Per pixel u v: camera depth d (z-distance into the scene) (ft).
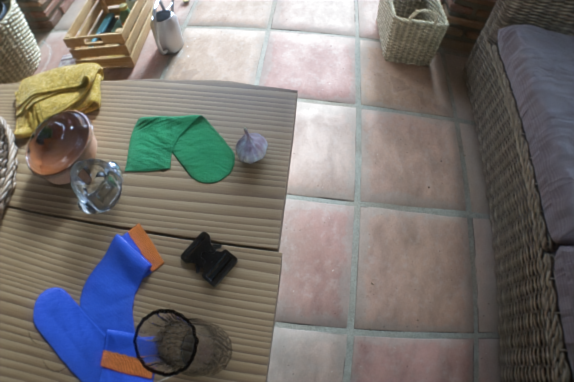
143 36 5.100
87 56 4.718
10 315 1.680
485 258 3.600
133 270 1.795
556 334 2.313
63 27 5.590
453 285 3.477
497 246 3.487
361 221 3.838
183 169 2.113
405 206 3.917
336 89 4.706
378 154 4.231
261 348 1.650
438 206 3.907
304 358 3.191
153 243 1.902
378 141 4.318
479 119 4.306
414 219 3.838
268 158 2.143
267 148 2.175
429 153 4.237
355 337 3.274
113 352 1.595
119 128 2.265
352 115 4.501
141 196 2.032
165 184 2.068
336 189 4.018
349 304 3.433
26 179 2.093
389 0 4.450
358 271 3.584
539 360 2.438
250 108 2.320
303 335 3.296
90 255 1.864
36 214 1.978
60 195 2.037
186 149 2.170
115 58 4.777
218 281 1.779
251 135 2.074
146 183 2.072
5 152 2.122
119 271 1.815
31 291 1.751
